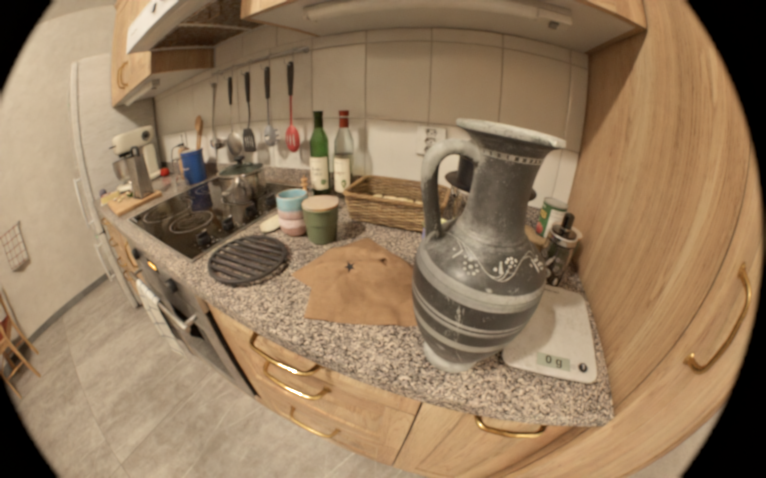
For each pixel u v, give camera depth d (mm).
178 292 582
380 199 619
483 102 613
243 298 424
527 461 347
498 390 272
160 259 509
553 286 424
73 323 1047
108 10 721
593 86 415
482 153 197
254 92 885
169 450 643
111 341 1074
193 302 546
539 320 352
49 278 942
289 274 492
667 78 132
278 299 428
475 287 205
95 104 782
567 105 507
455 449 430
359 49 670
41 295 829
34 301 734
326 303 408
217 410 922
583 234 490
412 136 744
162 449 631
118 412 683
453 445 426
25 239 663
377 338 363
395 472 749
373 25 580
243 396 1024
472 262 216
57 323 954
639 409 154
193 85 998
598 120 415
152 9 340
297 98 830
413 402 376
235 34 735
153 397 864
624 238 304
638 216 264
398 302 425
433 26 548
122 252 1013
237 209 755
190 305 577
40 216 824
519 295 198
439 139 706
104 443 468
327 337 362
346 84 743
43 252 879
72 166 1091
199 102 1030
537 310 372
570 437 259
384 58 659
